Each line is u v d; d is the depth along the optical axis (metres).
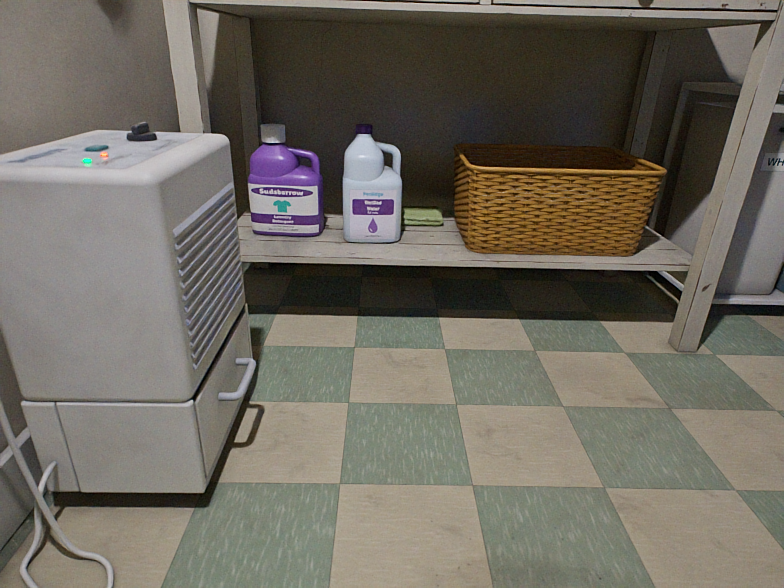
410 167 1.723
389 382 1.180
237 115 1.650
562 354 1.314
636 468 0.955
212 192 0.826
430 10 1.019
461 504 0.866
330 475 0.917
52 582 0.724
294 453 0.964
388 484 0.901
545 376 1.221
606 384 1.199
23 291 0.672
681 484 0.923
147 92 1.237
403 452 0.975
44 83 0.865
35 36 0.842
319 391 1.141
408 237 1.430
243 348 1.030
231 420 0.961
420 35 1.562
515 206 1.267
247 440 0.993
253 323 1.416
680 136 1.693
